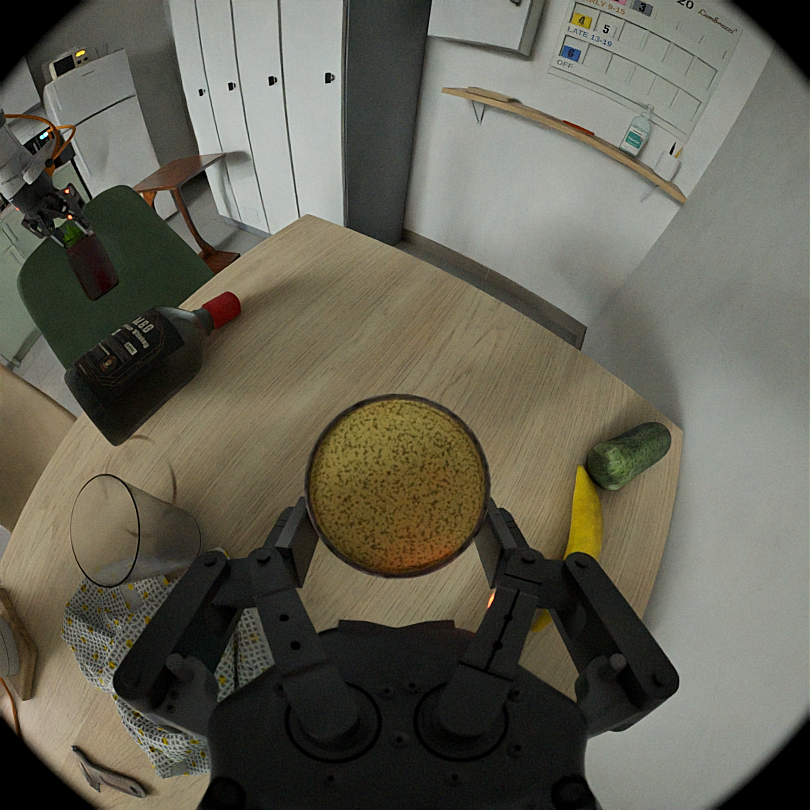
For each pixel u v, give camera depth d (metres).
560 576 0.080
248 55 0.535
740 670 0.077
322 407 0.303
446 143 1.009
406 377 0.328
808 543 0.082
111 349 0.189
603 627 0.054
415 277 0.403
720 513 0.217
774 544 0.122
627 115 0.534
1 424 0.278
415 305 0.378
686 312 0.484
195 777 0.090
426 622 0.065
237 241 1.519
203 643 0.054
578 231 1.013
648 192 0.699
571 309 1.330
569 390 0.345
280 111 0.741
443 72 0.728
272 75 0.605
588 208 0.909
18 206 0.127
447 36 0.516
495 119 0.818
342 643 0.057
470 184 1.124
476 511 0.115
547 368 0.356
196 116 0.872
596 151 0.711
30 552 0.155
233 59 0.556
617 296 1.062
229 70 0.606
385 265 0.410
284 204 1.176
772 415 0.187
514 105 0.643
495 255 1.363
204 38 0.458
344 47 0.475
